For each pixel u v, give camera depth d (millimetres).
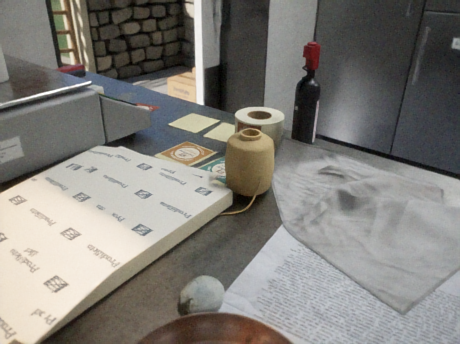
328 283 456
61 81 678
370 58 2356
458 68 2097
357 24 2329
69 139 671
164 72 4599
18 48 1147
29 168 630
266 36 2116
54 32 1212
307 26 2435
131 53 4319
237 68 2311
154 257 478
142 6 4355
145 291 440
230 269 473
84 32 3783
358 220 564
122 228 495
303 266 480
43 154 642
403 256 497
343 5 2338
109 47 4082
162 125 860
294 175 674
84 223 503
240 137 579
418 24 2136
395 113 2386
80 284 410
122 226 499
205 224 550
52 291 401
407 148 2420
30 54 1179
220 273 467
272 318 410
